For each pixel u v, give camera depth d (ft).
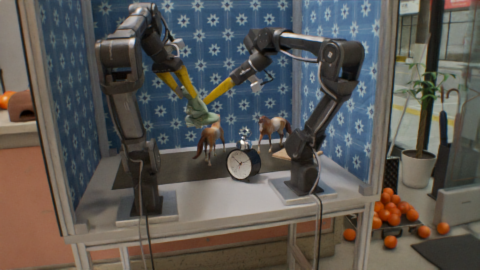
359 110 3.301
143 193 2.664
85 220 2.569
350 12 3.261
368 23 2.993
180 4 4.117
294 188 3.086
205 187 3.346
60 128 2.709
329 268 5.786
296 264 5.942
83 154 3.397
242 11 4.308
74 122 3.158
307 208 2.918
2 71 9.047
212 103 4.564
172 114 4.484
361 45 2.433
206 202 3.029
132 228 2.615
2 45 9.671
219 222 2.764
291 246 5.297
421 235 6.437
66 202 2.434
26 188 4.608
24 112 4.847
